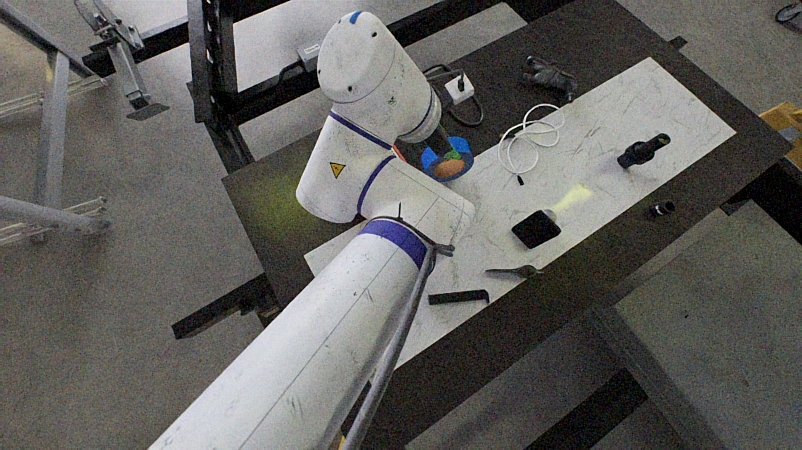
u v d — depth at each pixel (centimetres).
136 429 104.8
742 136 77.4
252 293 78.2
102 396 108.1
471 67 85.2
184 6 173.1
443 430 105.0
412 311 20.9
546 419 106.1
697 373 64.3
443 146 47.6
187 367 111.4
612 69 84.9
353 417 56.7
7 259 124.5
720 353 65.6
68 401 107.5
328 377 17.6
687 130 77.9
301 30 166.8
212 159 140.1
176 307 118.4
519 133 77.5
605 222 69.6
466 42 164.1
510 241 68.1
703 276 71.2
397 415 56.8
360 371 19.5
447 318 62.6
